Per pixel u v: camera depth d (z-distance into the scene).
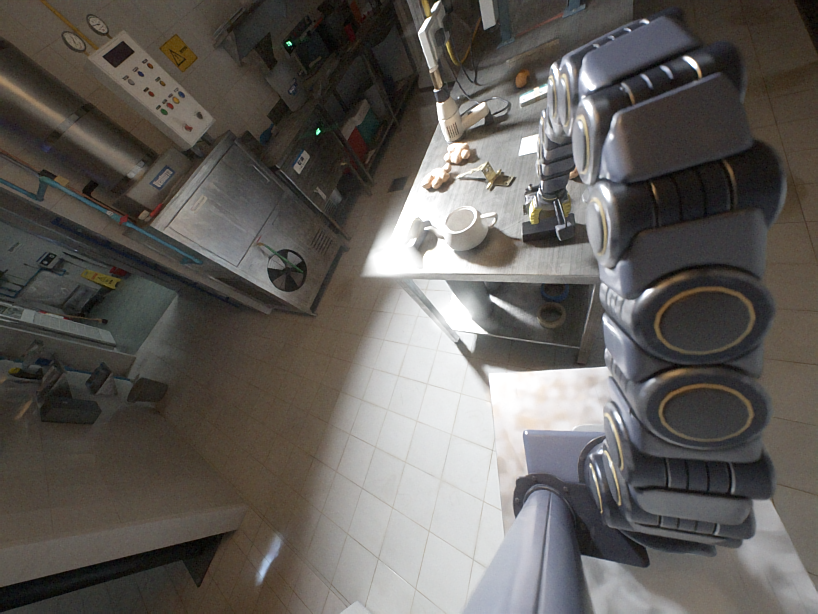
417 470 1.280
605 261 0.155
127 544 1.180
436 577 1.060
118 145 1.315
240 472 1.808
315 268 2.165
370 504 1.310
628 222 0.133
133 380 3.334
